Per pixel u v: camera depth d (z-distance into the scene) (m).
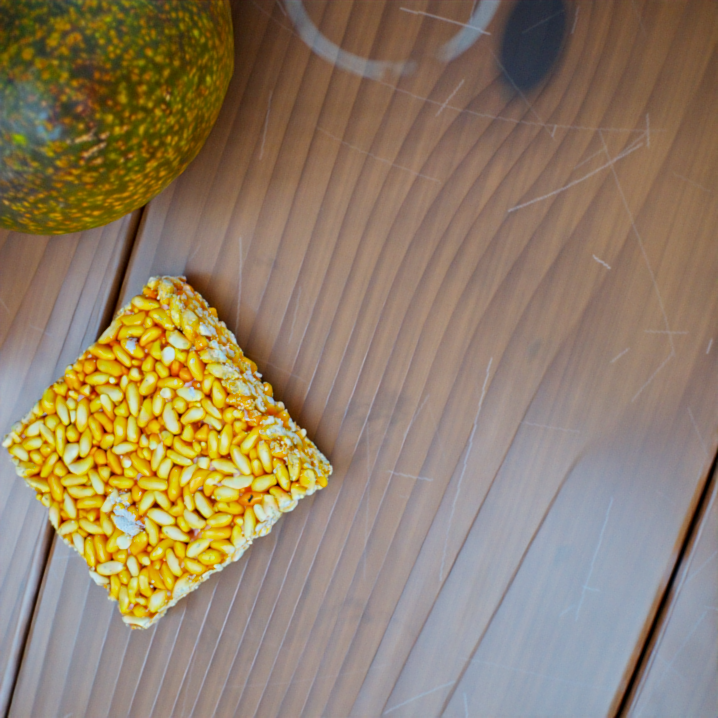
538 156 0.313
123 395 0.333
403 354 0.327
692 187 0.303
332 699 0.341
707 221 0.303
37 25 0.260
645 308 0.309
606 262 0.311
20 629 0.367
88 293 0.351
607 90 0.307
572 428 0.317
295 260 0.333
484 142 0.317
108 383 0.335
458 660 0.330
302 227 0.332
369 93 0.324
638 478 0.313
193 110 0.283
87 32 0.263
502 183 0.316
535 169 0.314
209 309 0.339
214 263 0.339
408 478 0.330
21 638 0.368
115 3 0.266
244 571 0.345
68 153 0.268
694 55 0.300
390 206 0.325
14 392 0.360
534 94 0.312
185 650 0.352
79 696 0.363
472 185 0.319
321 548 0.338
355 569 0.336
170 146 0.282
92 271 0.350
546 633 0.323
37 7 0.261
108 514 0.338
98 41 0.263
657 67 0.303
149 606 0.336
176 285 0.333
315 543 0.338
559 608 0.322
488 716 0.329
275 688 0.345
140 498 0.334
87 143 0.268
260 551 0.343
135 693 0.357
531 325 0.318
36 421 0.340
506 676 0.327
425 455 0.328
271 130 0.332
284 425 0.330
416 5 0.318
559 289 0.315
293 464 0.321
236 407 0.325
